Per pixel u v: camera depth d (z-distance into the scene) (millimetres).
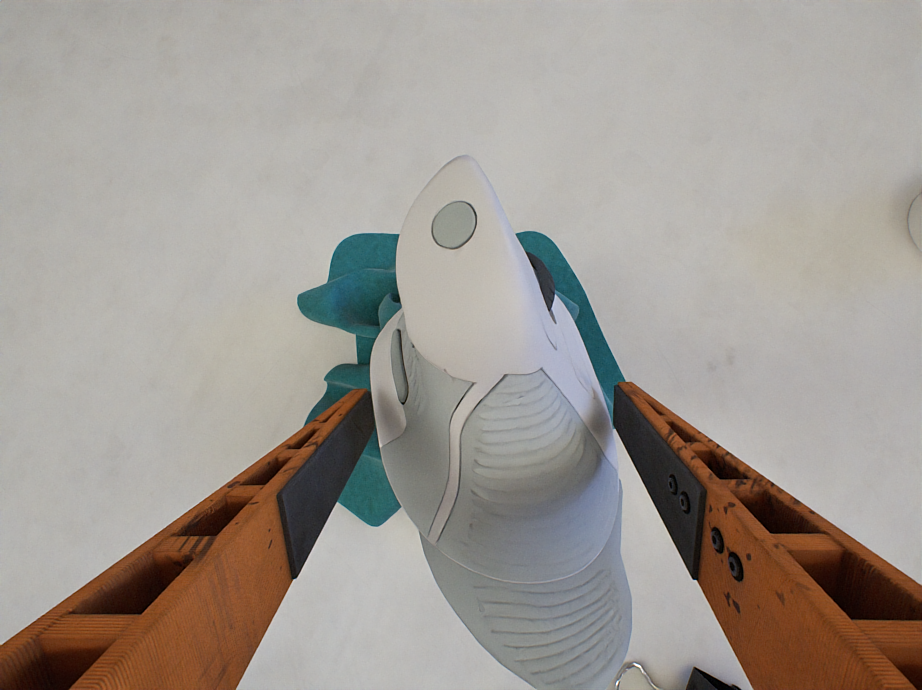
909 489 253
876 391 264
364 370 272
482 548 109
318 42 342
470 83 324
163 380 301
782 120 300
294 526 77
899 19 307
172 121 339
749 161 297
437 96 325
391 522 272
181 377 300
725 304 281
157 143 336
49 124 347
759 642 55
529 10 332
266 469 82
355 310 280
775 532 65
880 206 284
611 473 116
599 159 306
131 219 326
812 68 306
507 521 104
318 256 309
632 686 246
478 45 330
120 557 281
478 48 329
